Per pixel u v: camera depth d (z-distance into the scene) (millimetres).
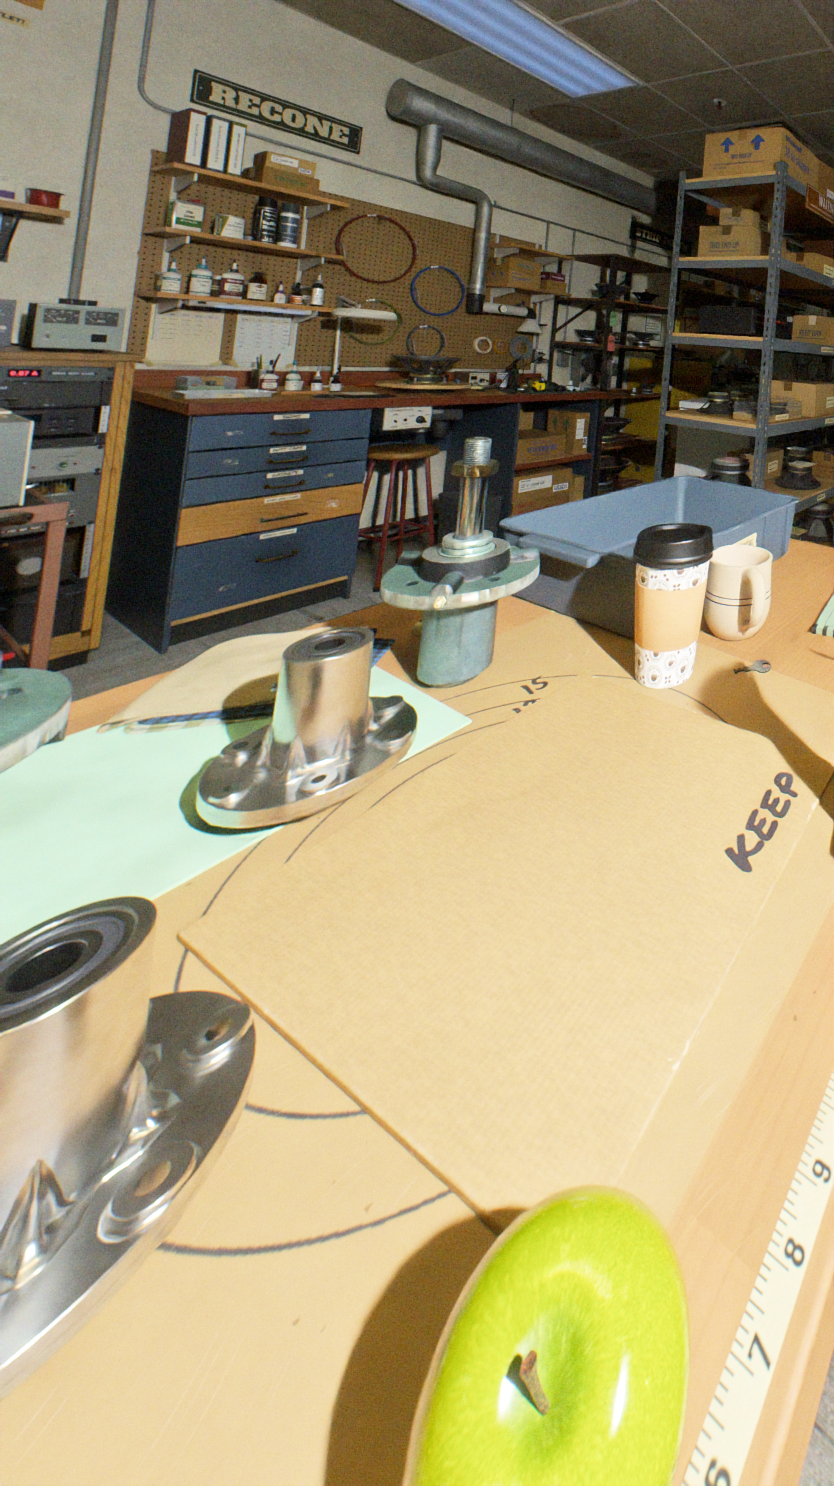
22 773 418
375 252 3038
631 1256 178
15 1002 200
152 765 434
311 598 2384
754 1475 177
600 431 3767
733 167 2561
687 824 413
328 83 2839
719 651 663
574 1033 283
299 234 2744
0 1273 187
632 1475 152
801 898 367
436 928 328
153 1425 178
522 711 525
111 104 2219
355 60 2937
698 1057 281
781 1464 181
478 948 319
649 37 2722
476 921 334
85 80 2159
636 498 1017
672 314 2618
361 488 2473
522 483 3236
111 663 1894
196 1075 239
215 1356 190
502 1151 240
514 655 624
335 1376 188
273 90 2651
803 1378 196
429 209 3296
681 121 3699
